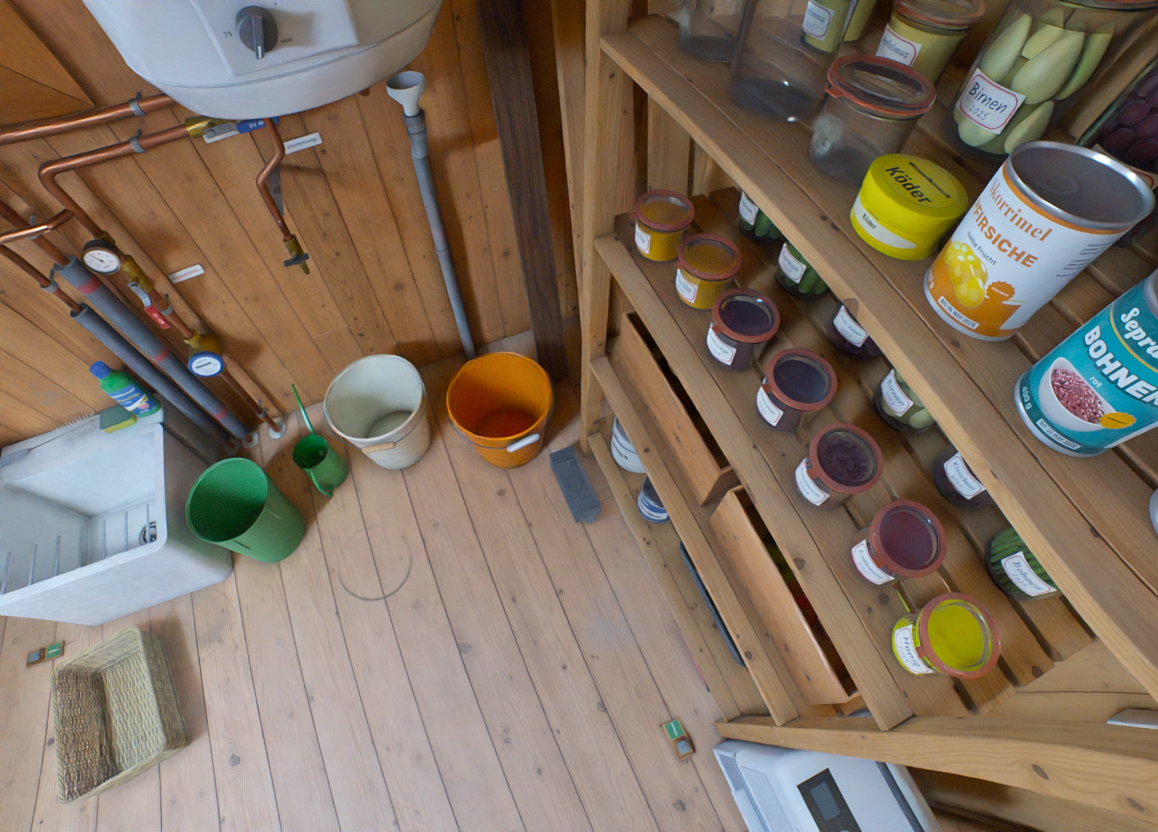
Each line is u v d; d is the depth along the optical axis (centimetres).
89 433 133.8
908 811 74.9
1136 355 26.0
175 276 115.2
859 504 66.6
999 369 35.9
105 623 138.4
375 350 166.5
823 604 60.6
